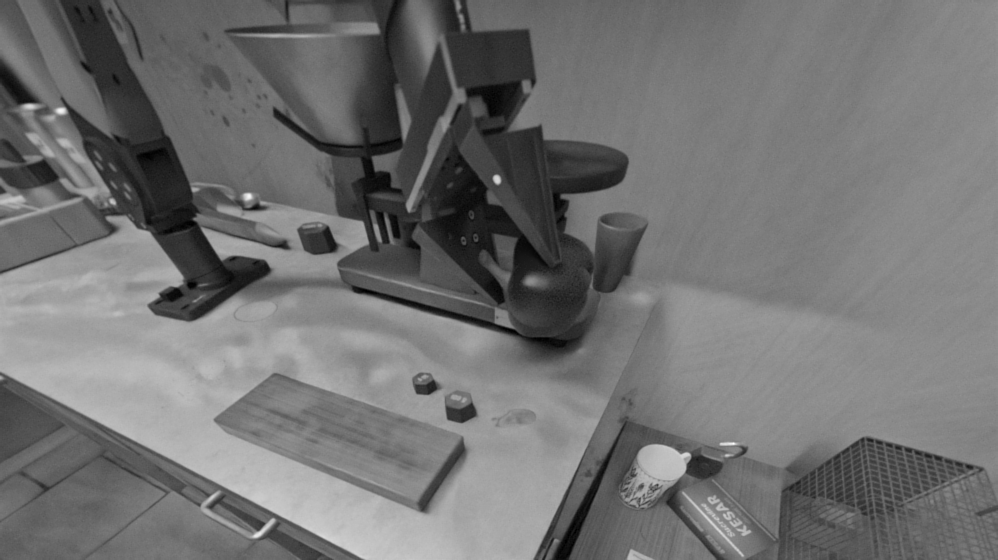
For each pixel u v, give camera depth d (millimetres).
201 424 298
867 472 456
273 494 256
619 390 608
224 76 488
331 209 581
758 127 316
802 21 267
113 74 268
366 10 368
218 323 390
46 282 448
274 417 276
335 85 249
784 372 467
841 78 278
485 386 325
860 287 369
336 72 241
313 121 279
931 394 414
